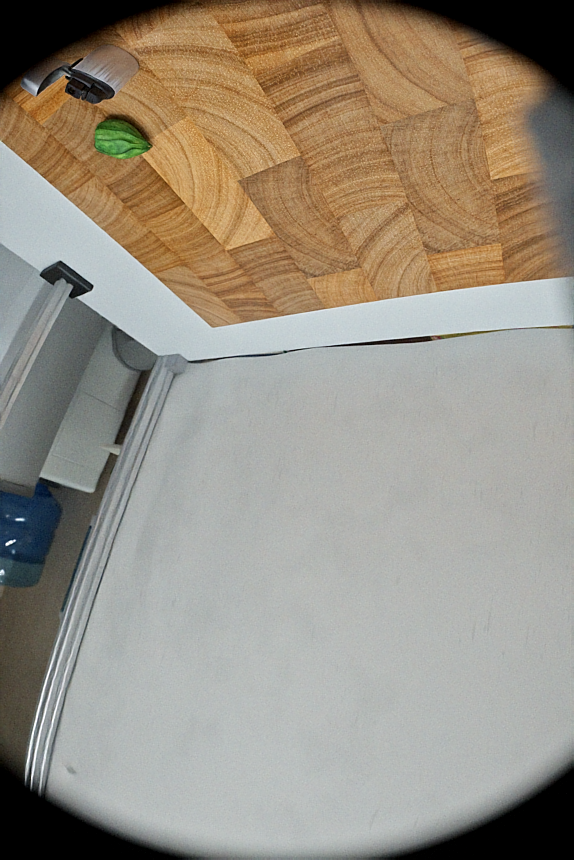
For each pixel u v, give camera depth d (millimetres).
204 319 570
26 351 493
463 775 289
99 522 630
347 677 382
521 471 370
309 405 539
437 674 339
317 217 353
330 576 433
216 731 416
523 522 352
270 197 343
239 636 452
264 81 245
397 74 221
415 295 422
